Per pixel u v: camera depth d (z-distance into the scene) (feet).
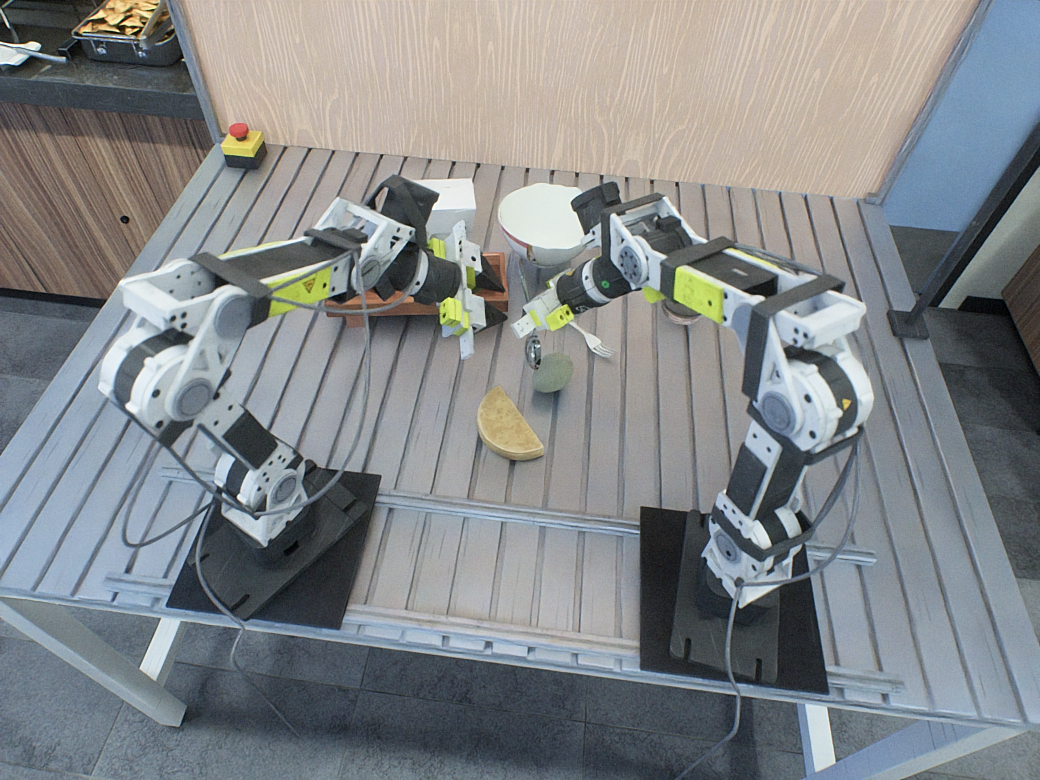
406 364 3.858
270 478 2.595
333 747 5.256
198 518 3.236
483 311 2.985
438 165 5.058
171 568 3.120
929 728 3.389
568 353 3.939
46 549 3.121
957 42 4.042
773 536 2.499
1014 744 5.386
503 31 4.332
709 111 4.571
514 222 4.412
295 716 5.385
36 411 3.595
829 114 4.488
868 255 4.543
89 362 3.810
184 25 4.526
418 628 2.890
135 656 5.642
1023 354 7.987
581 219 2.795
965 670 2.913
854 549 3.148
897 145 4.594
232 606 2.863
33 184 6.519
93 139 6.031
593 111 4.670
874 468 3.516
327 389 3.733
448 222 4.499
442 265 2.887
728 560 2.613
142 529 3.194
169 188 6.345
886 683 2.781
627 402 3.729
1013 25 6.125
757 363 2.054
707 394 3.777
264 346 3.915
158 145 5.991
